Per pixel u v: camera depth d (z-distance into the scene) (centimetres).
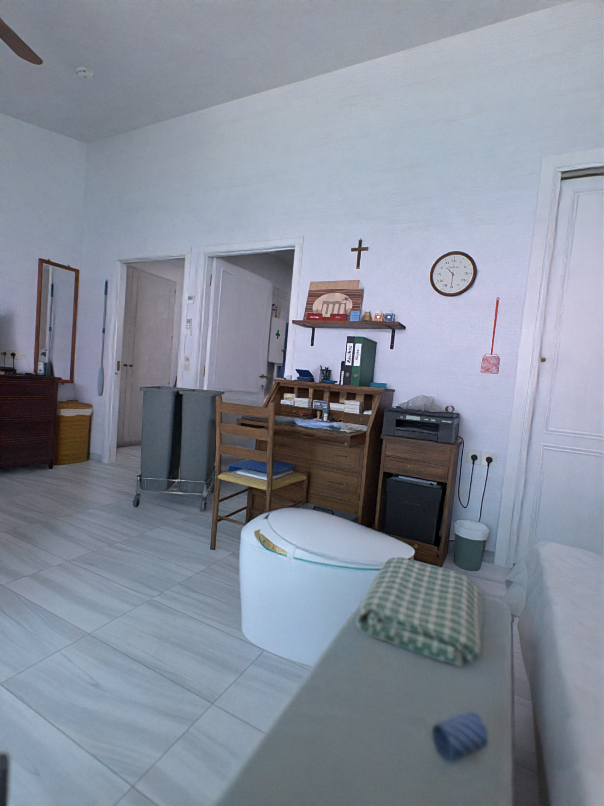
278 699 129.4
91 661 138.8
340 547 143.9
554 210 231.6
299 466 256.4
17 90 311.5
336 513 234.6
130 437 505.9
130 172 390.0
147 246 381.1
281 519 157.8
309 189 302.8
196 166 352.3
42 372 373.6
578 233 232.3
